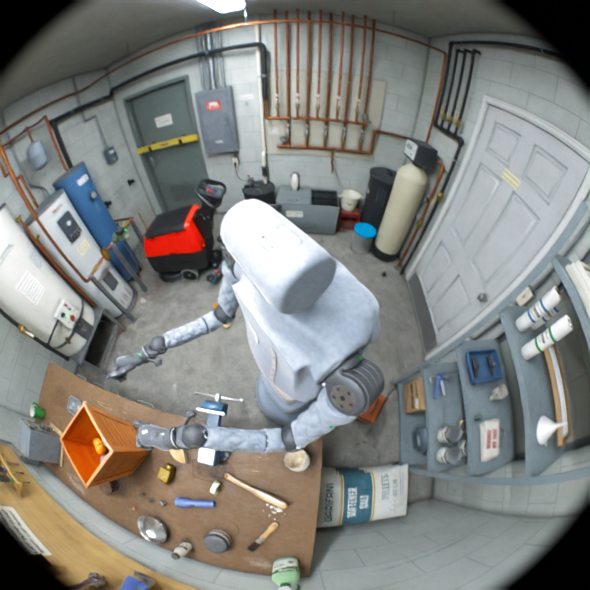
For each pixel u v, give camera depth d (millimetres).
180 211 1849
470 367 792
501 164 743
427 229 1827
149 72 1154
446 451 815
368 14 659
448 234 1483
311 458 685
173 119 1886
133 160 2230
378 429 1438
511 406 658
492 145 764
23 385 844
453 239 1417
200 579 250
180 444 427
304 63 1340
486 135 781
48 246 1020
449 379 1150
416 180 1569
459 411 1013
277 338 487
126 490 520
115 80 1156
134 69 1125
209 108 1686
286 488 613
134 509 463
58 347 1139
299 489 610
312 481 628
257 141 2158
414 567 272
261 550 437
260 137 2114
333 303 449
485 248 1048
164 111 1770
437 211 1619
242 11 718
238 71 1420
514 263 790
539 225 563
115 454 430
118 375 553
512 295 551
